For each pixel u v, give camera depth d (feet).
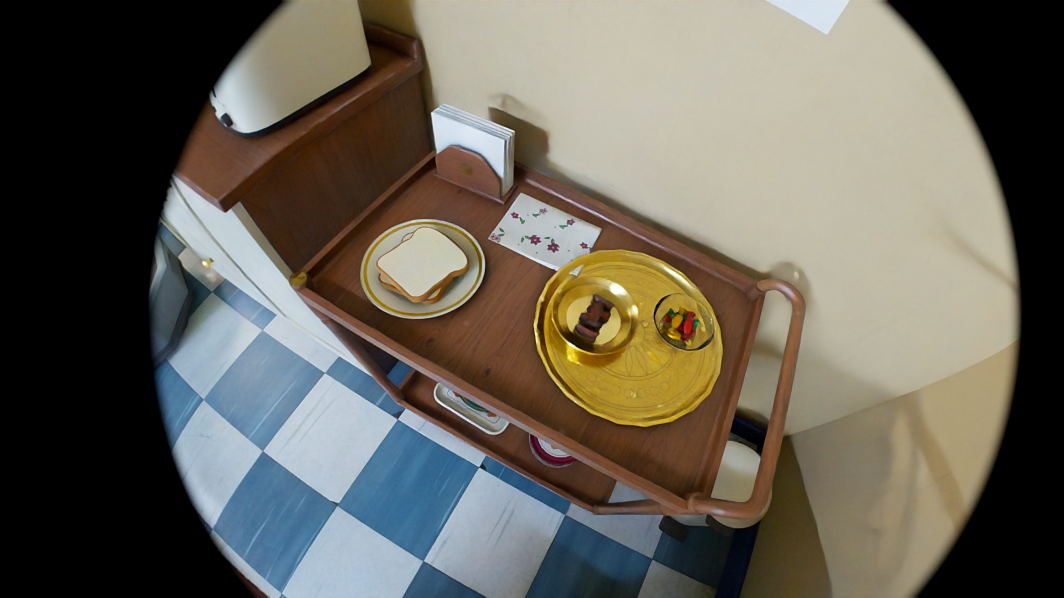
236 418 3.435
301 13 1.413
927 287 1.924
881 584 1.964
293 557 2.997
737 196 2.088
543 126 2.296
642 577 3.500
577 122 2.171
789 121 1.653
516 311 1.946
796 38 1.378
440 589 3.151
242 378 3.630
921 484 2.108
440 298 1.867
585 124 2.159
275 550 2.981
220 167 1.535
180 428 3.214
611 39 1.716
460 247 1.941
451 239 1.954
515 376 1.783
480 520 3.497
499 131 1.961
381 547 3.215
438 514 3.450
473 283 1.923
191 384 3.456
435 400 3.556
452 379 1.650
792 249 2.186
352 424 3.672
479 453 3.787
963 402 2.079
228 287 4.050
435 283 1.811
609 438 1.726
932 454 2.141
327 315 1.784
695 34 1.544
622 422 1.716
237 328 3.858
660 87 1.805
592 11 1.645
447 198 2.217
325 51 1.660
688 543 3.723
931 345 2.196
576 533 3.596
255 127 1.590
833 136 1.607
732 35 1.482
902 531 2.055
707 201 2.203
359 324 1.685
